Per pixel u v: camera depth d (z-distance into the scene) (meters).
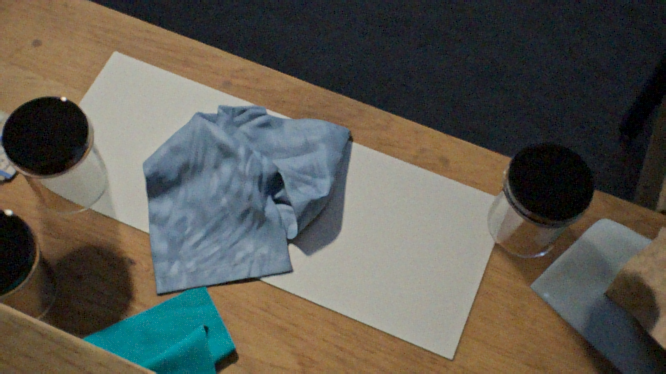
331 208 0.910
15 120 0.823
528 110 2.041
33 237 0.770
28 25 1.015
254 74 0.990
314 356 0.836
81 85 0.977
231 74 0.989
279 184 0.913
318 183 0.905
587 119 2.033
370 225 0.902
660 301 0.839
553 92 2.067
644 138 2.012
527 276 0.881
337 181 0.913
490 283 0.876
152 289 0.864
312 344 0.842
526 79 2.083
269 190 0.904
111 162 0.930
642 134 2.018
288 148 0.935
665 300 0.837
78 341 0.351
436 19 2.162
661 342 0.811
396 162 0.938
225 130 0.933
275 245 0.885
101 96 0.969
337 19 2.155
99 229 0.894
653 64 2.114
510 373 0.833
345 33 2.135
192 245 0.884
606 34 2.153
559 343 0.848
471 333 0.851
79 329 0.843
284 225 0.897
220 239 0.887
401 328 0.850
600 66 2.107
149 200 0.906
